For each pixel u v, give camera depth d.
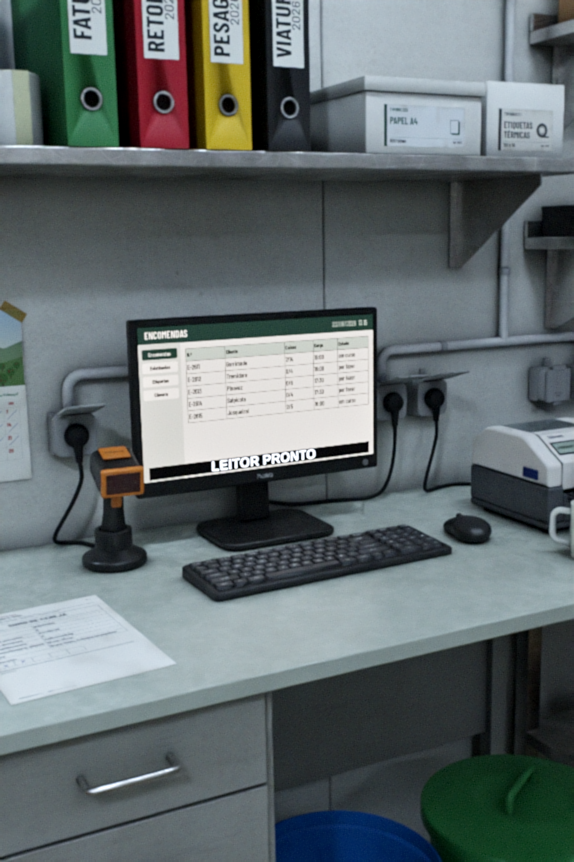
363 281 1.991
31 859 1.149
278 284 1.909
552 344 2.236
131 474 1.543
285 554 1.618
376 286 2.007
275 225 1.886
